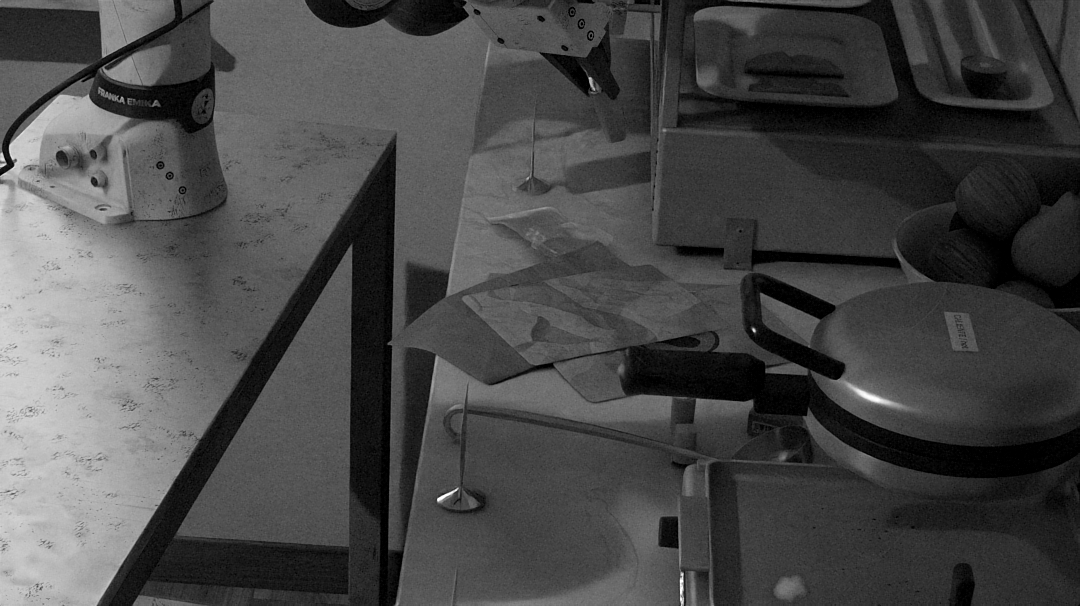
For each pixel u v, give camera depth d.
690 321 2.257
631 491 1.986
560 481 1.996
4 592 1.819
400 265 3.186
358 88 3.078
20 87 3.094
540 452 2.037
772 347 1.646
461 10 2.276
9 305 2.252
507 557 1.887
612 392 2.133
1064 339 1.692
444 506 1.947
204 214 2.455
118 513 1.931
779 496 1.850
